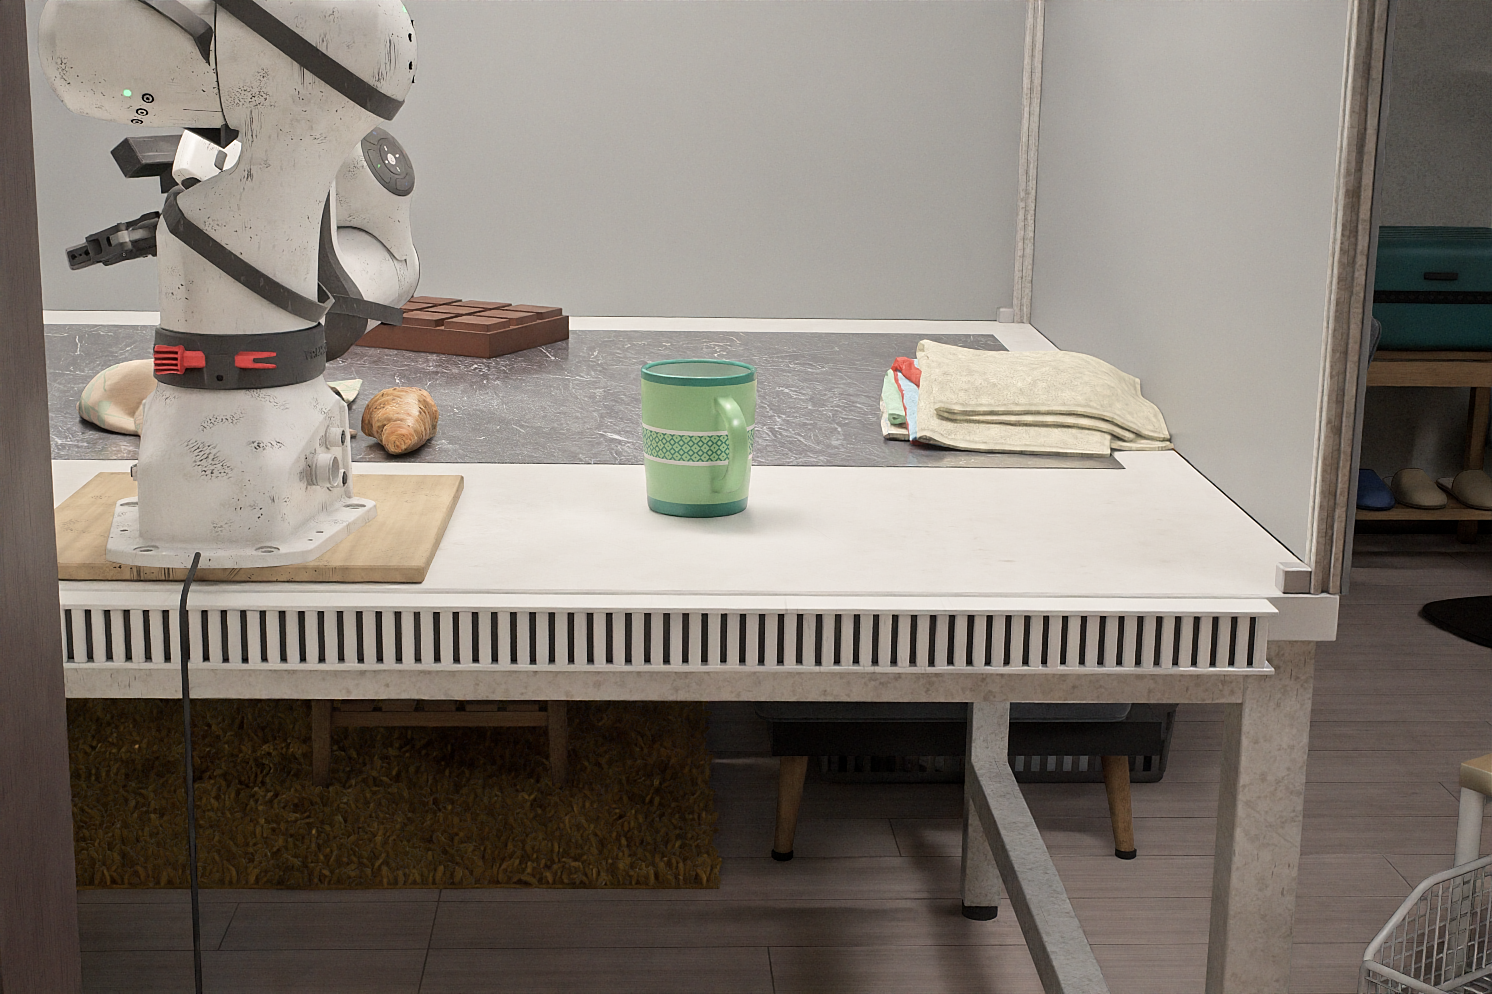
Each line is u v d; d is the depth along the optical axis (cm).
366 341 241.6
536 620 140.3
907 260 269.1
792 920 282.5
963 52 263.5
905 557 152.8
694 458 161.9
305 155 147.1
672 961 269.8
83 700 358.0
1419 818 322.4
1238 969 151.9
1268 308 162.7
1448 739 358.1
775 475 179.1
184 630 136.1
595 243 267.3
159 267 150.4
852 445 191.3
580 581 145.0
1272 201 161.8
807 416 204.7
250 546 143.9
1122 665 142.4
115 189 263.8
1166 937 279.2
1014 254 269.4
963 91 264.6
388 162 190.8
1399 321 440.9
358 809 314.4
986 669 141.9
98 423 191.9
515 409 205.8
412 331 238.6
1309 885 296.8
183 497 143.4
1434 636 417.9
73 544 147.6
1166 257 196.1
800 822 316.7
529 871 292.8
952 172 266.8
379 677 144.9
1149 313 202.8
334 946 272.5
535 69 262.3
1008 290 270.4
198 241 146.8
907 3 262.0
